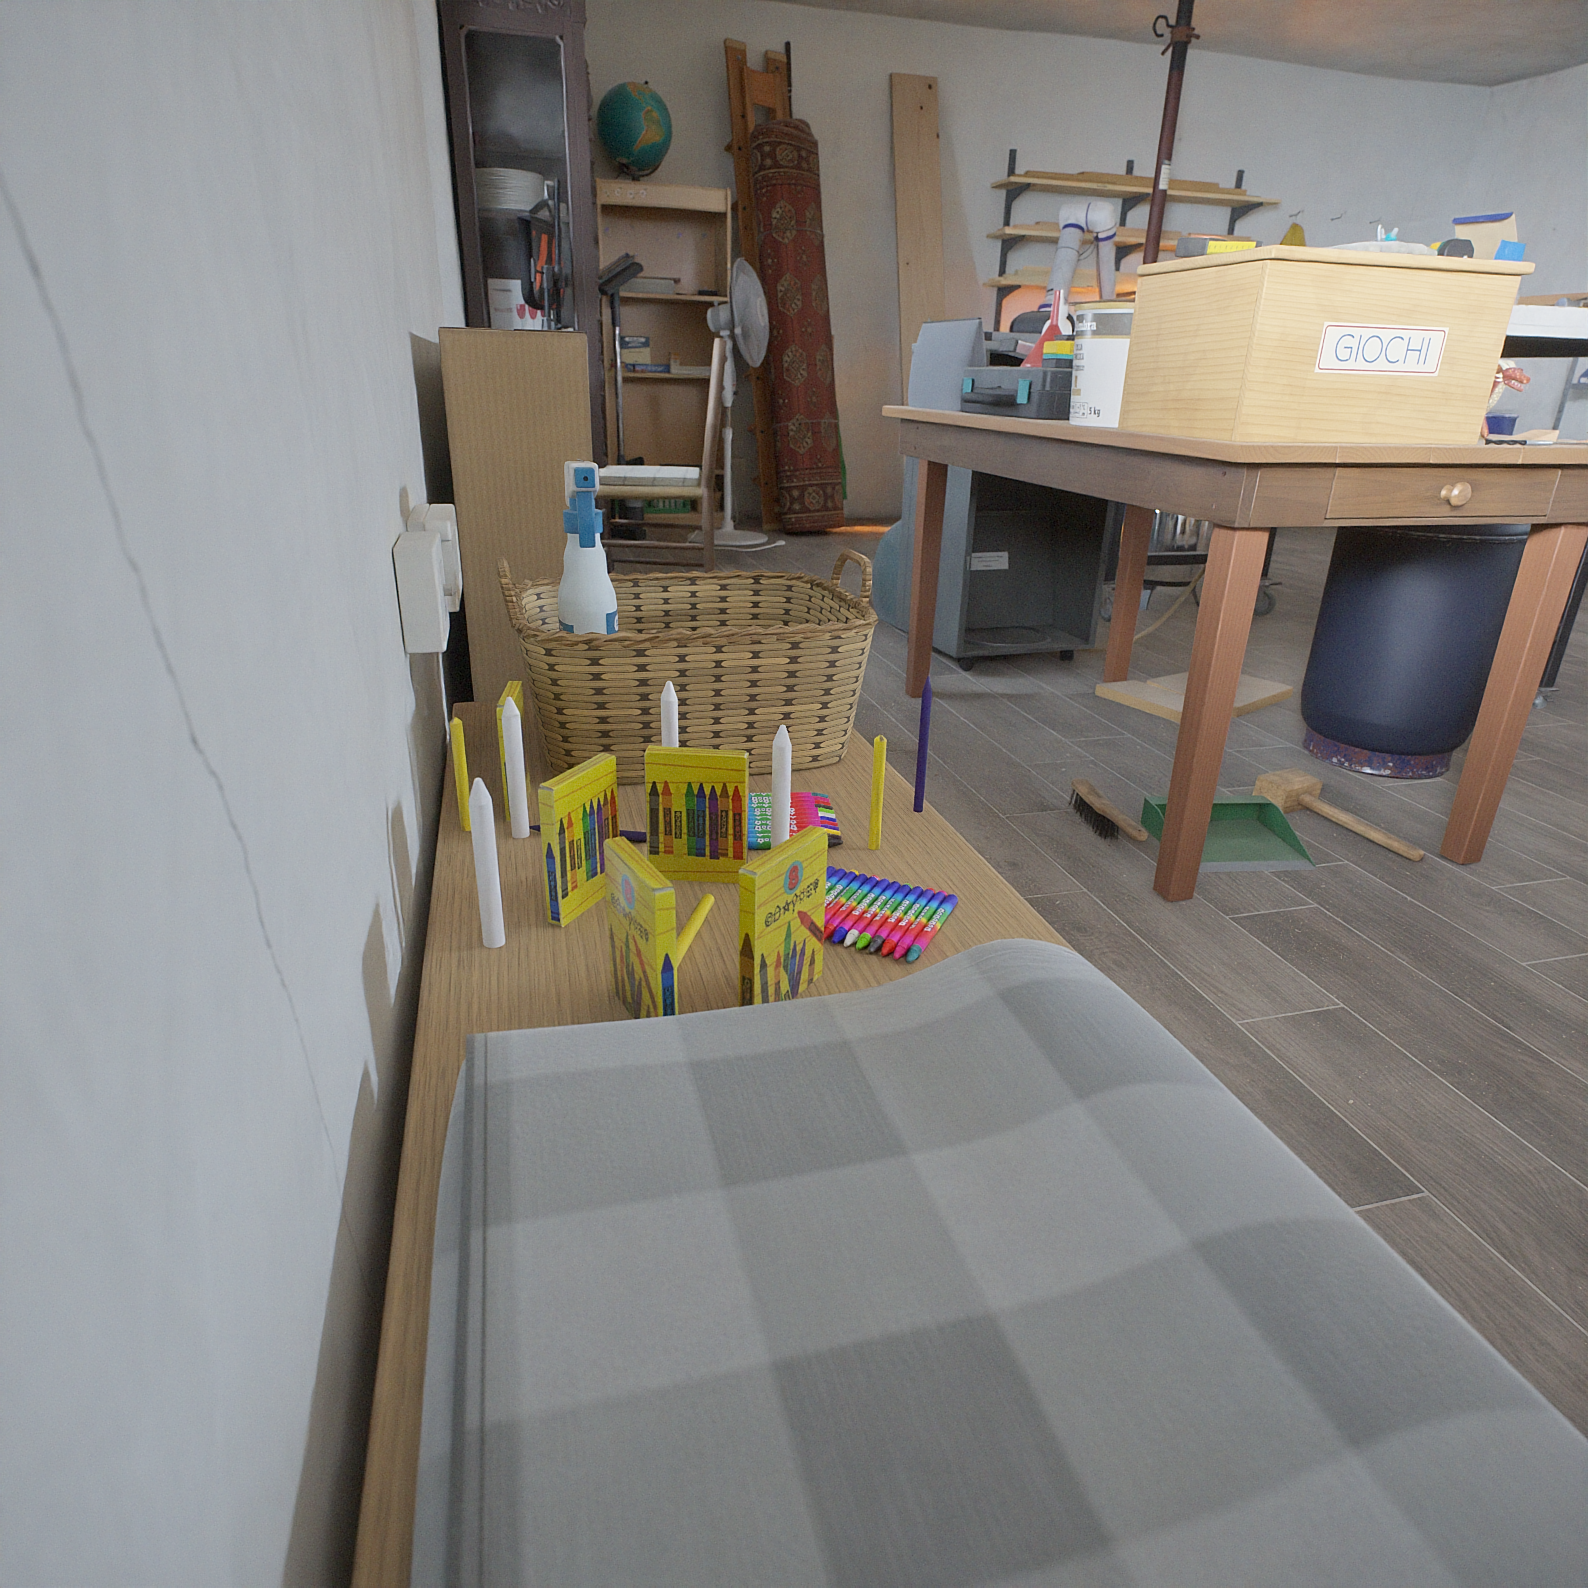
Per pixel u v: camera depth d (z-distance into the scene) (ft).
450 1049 1.765
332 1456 1.151
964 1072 1.548
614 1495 0.966
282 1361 0.971
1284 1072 4.138
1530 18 16.056
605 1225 1.267
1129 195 18.500
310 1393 1.076
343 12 2.294
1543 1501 0.938
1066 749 7.693
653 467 11.342
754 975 1.793
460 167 11.127
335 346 1.732
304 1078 1.148
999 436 6.702
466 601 3.751
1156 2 16.088
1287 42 17.676
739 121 16.139
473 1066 1.530
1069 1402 1.065
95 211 0.711
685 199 16.007
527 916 2.198
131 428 0.750
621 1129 1.415
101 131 0.735
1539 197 19.218
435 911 2.208
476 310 11.675
